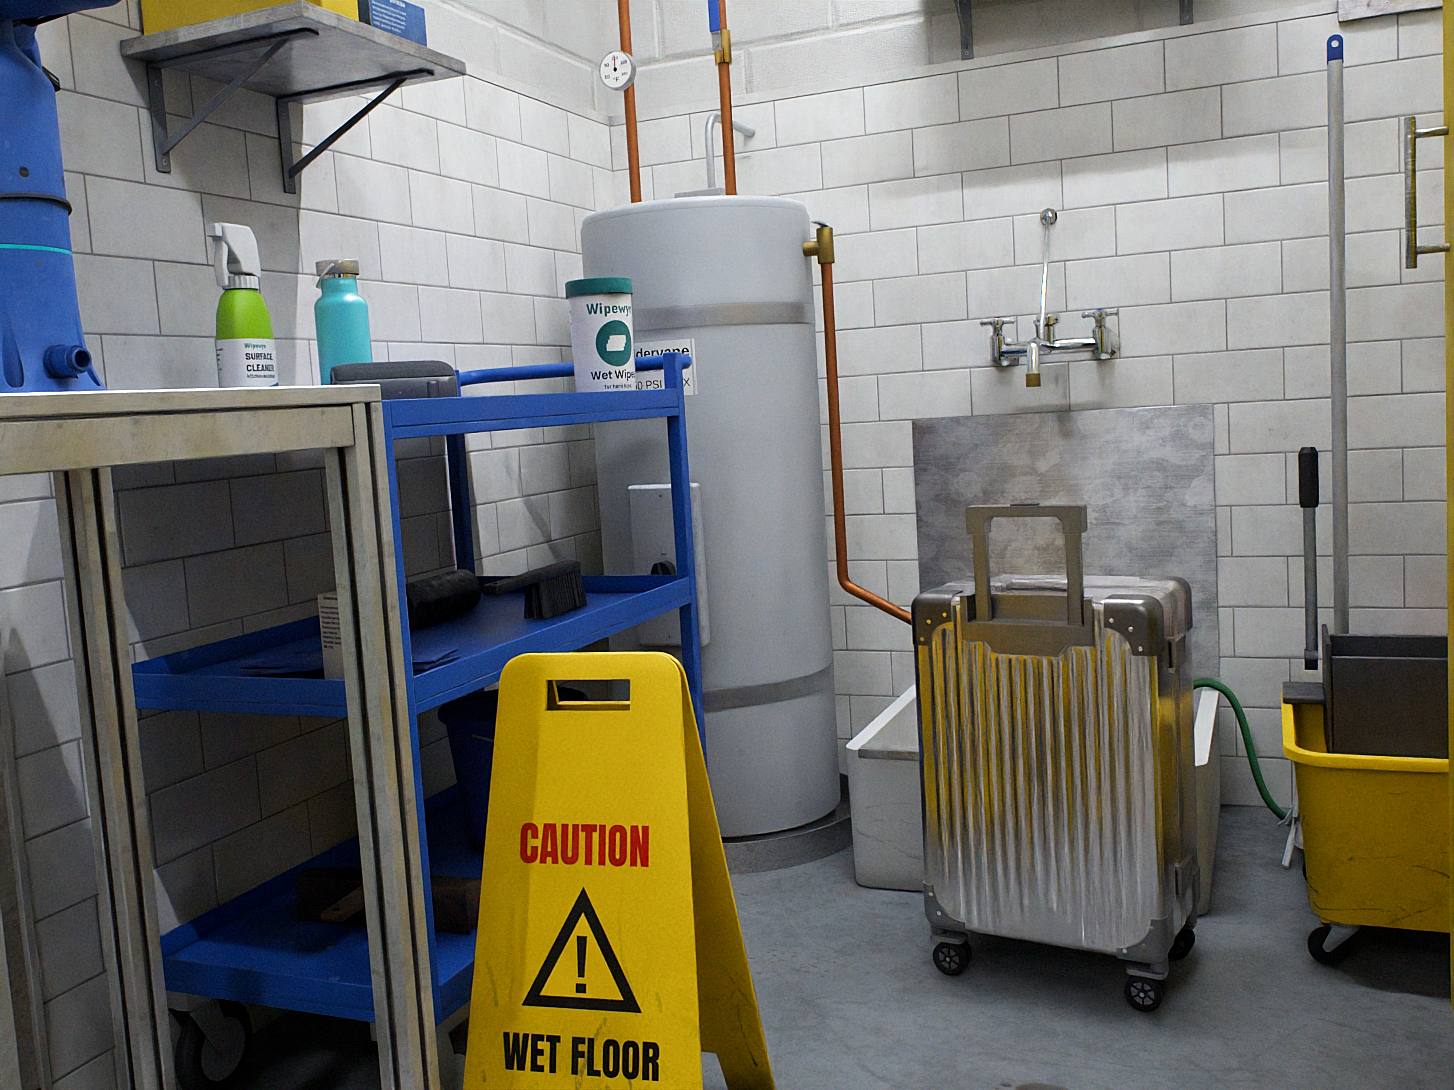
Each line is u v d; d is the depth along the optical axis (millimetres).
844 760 2962
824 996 1921
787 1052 1764
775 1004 1906
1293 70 2456
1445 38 1480
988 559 1864
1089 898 1828
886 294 2803
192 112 1836
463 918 1741
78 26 1661
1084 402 2670
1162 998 1817
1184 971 1930
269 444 1087
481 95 2516
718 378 2397
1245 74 2488
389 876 1223
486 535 2505
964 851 1919
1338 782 1837
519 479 2619
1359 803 1832
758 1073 1630
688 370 2395
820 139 2820
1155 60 2546
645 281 2399
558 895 1431
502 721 1477
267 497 1960
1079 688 1801
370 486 1196
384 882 1226
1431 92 2374
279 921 1832
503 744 1473
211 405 1029
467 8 2492
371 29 1724
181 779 1796
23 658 1572
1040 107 2638
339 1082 1760
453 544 2403
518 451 2617
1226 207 2527
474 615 2116
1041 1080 1654
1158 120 2556
